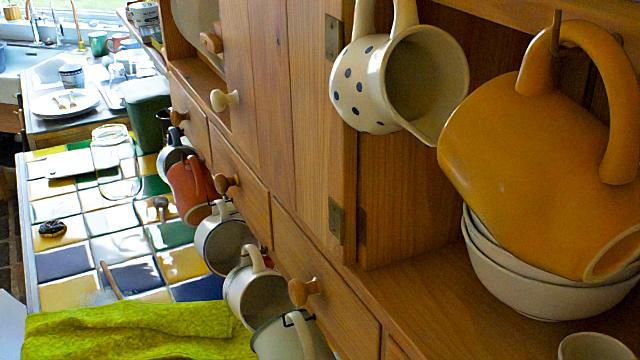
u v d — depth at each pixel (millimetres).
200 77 1027
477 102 278
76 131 2056
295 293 614
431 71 393
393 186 520
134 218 1602
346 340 595
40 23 2939
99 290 1340
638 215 241
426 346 467
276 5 553
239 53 689
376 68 347
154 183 1767
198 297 1314
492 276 458
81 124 2053
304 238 639
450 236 580
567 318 449
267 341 688
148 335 1189
